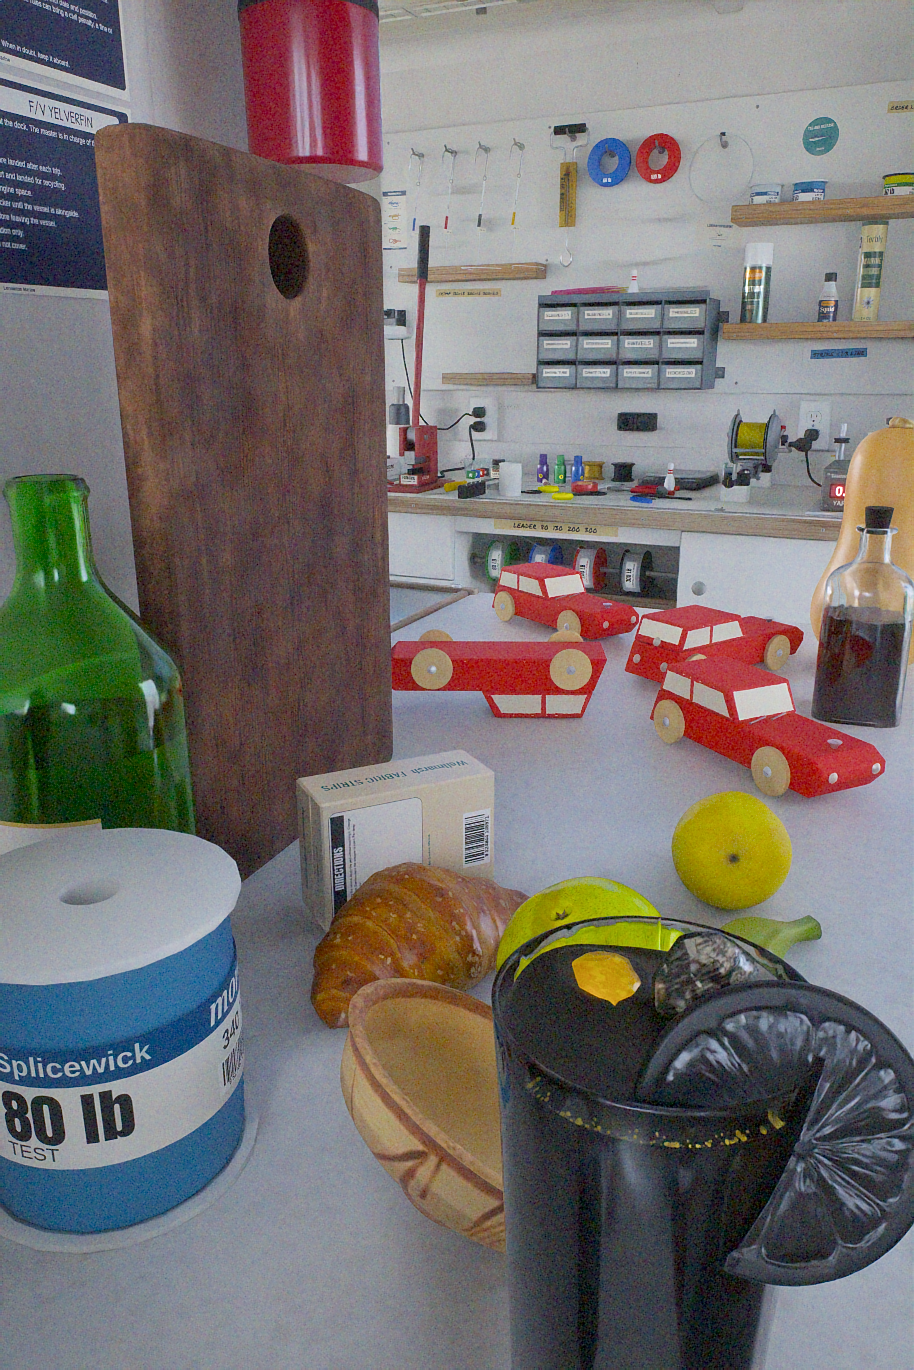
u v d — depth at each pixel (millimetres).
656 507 2258
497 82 2691
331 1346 333
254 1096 446
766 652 1036
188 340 511
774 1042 184
